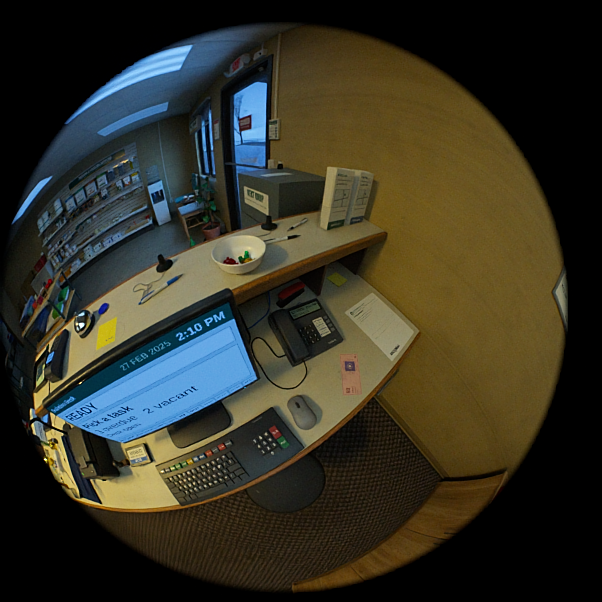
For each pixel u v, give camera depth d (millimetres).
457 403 522
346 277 858
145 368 199
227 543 352
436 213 406
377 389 515
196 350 245
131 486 208
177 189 2962
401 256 626
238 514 581
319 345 595
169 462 315
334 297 770
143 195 2512
